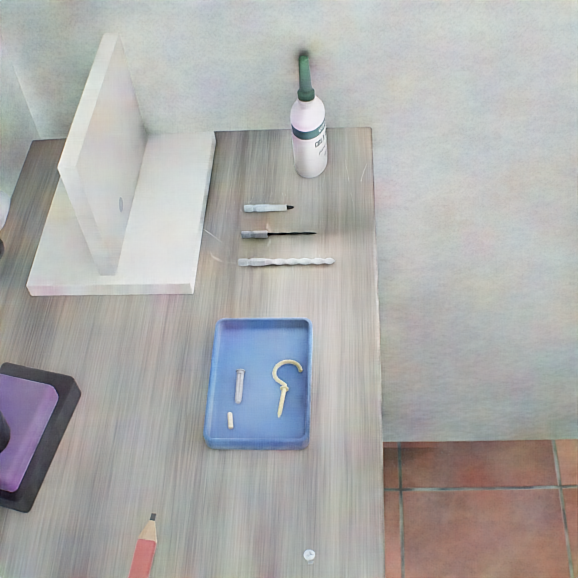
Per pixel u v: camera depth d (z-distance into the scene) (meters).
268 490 0.615
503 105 0.882
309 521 0.596
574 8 0.775
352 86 0.874
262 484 0.618
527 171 0.960
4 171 0.851
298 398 0.660
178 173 0.819
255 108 0.905
